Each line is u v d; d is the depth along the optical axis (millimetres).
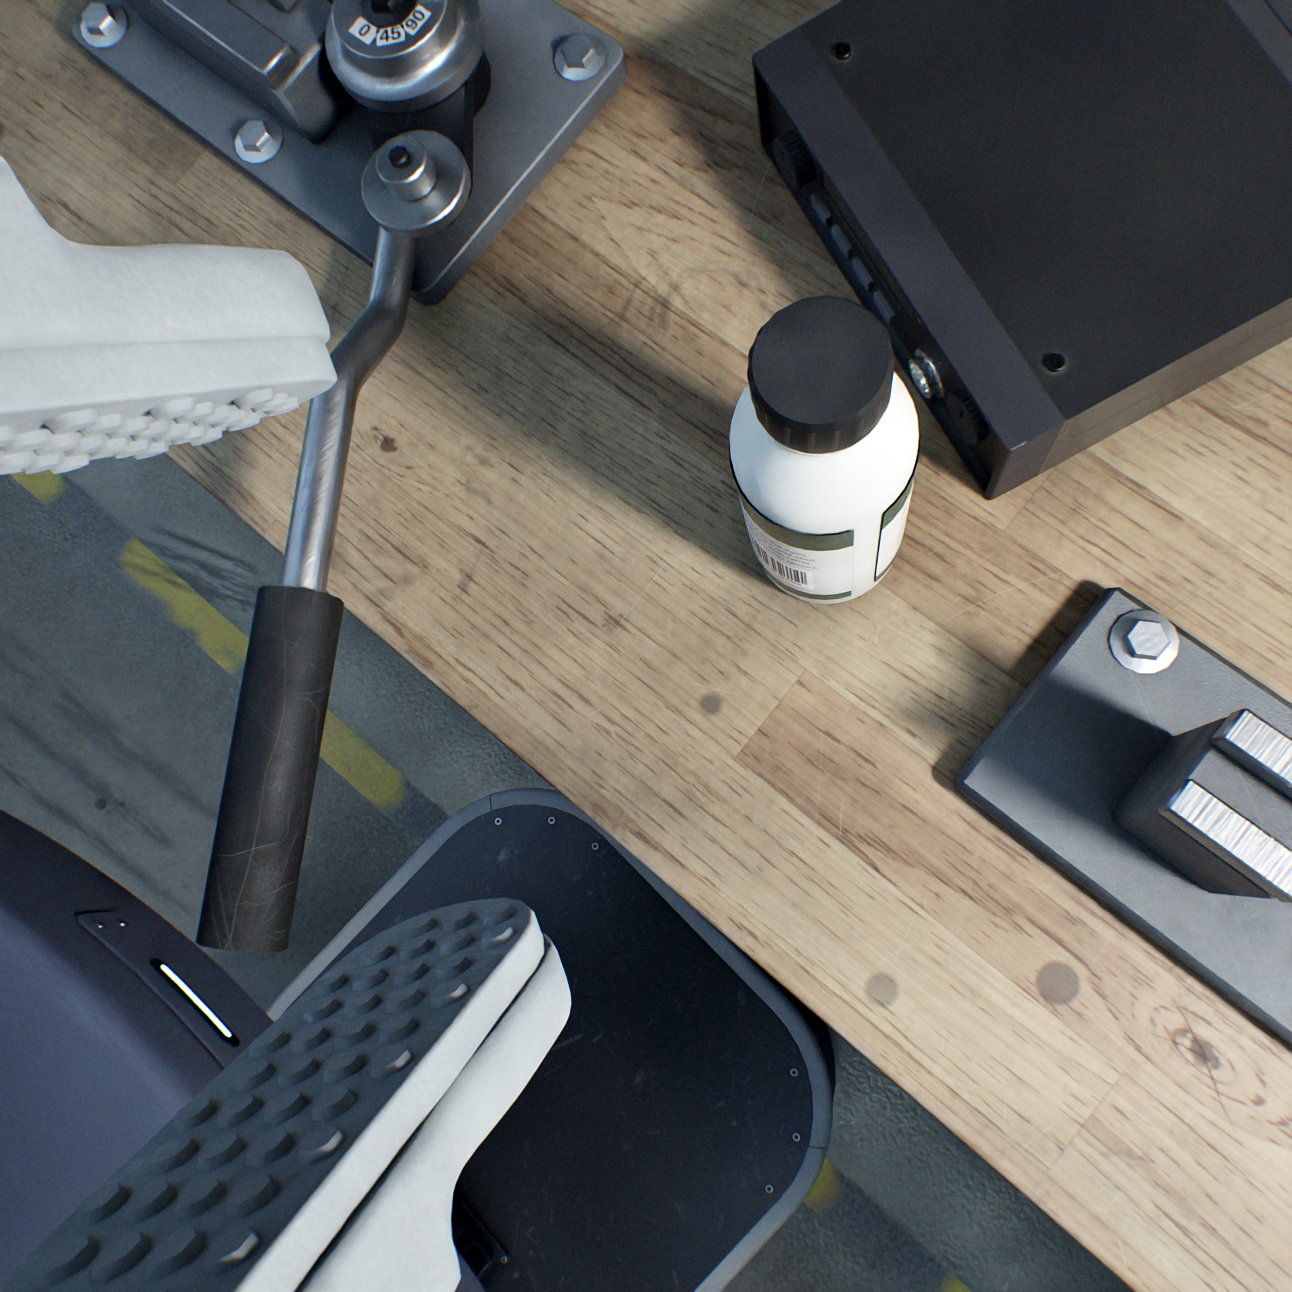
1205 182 364
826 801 398
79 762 1450
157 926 413
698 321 442
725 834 402
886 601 408
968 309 370
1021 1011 374
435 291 456
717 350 439
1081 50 380
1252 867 297
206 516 1487
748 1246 974
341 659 1415
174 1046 350
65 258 64
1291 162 361
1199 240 361
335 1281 65
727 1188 985
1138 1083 364
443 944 94
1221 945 357
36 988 347
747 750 406
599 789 413
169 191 498
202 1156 73
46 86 519
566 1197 1007
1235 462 397
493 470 445
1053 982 374
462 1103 80
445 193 419
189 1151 75
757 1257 1200
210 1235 65
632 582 426
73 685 1473
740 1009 1012
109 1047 339
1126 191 368
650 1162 1000
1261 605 386
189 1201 68
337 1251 66
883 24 395
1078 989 373
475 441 449
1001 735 381
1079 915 377
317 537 388
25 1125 339
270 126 478
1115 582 396
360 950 101
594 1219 999
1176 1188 357
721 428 432
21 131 517
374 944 99
